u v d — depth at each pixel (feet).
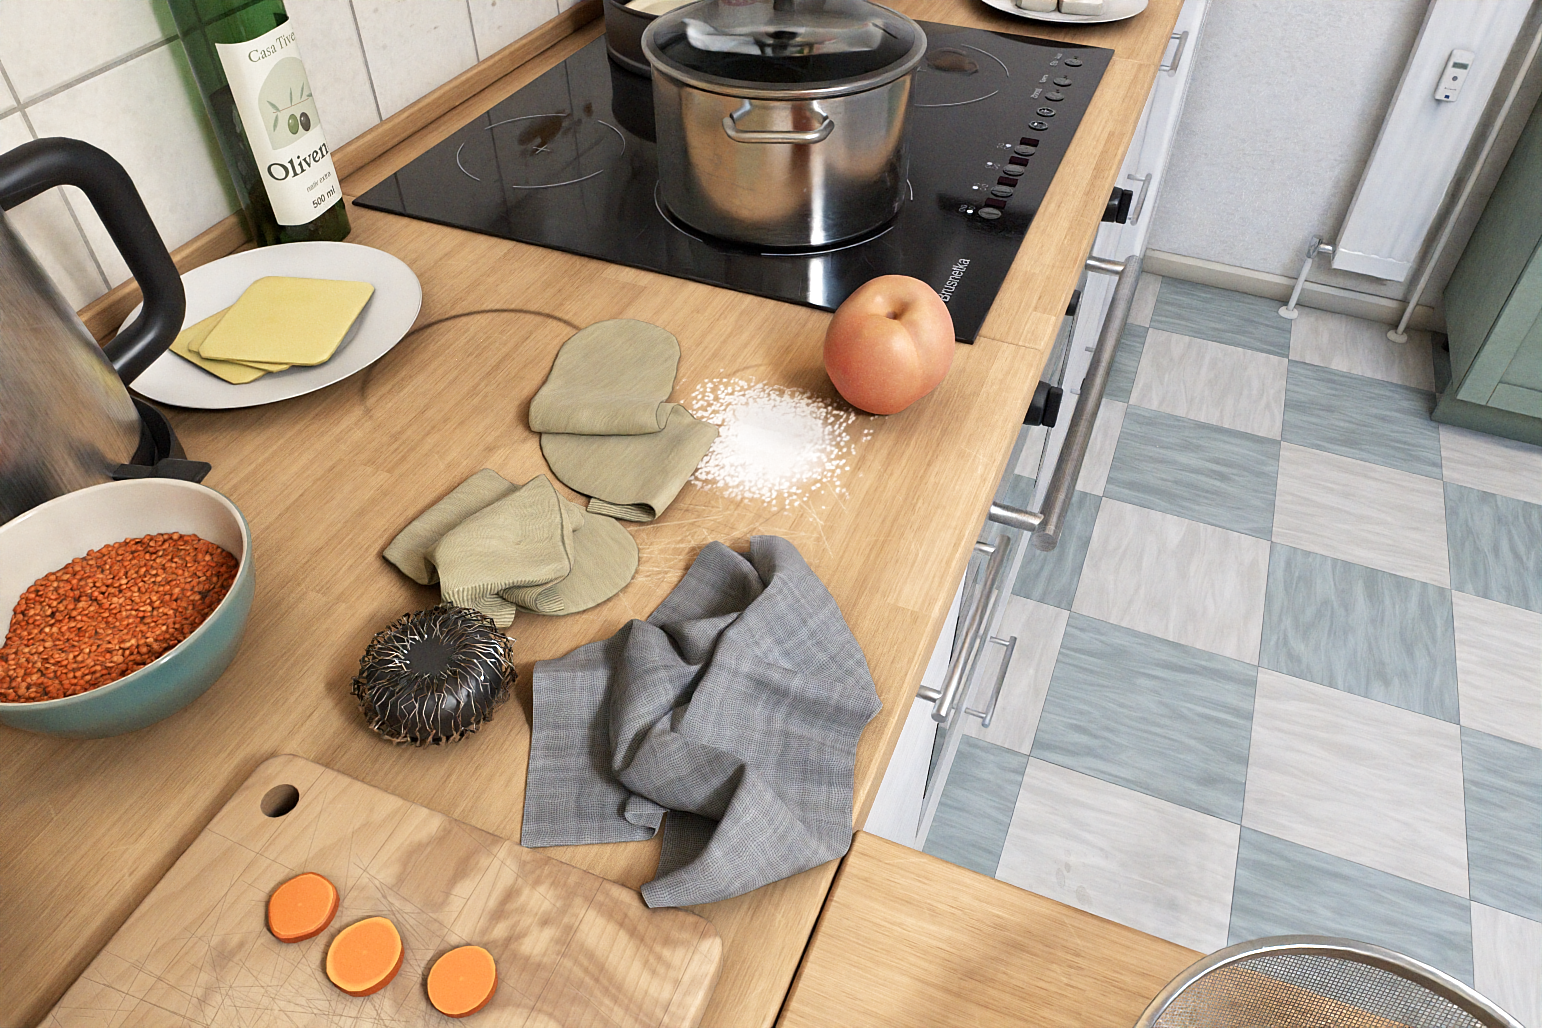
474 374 2.202
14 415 1.589
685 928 1.281
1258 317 7.756
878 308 1.976
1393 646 5.487
